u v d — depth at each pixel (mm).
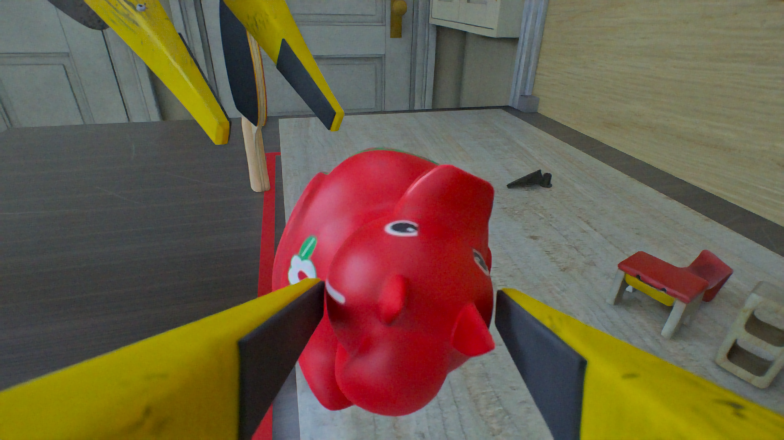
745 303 301
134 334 344
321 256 121
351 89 1601
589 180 656
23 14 1228
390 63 1588
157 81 1405
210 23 1366
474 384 308
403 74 1622
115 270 420
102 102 1390
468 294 84
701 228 528
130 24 150
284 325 67
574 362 51
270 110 1556
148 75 1362
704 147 630
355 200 120
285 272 133
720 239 505
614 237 502
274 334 62
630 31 738
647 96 719
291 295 77
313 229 125
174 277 412
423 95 1658
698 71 627
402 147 771
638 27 721
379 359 79
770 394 307
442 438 270
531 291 406
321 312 95
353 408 287
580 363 50
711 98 612
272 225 507
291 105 1568
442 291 81
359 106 1641
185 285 402
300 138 802
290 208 546
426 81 1631
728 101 589
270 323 60
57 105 1365
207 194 578
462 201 94
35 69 1303
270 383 61
